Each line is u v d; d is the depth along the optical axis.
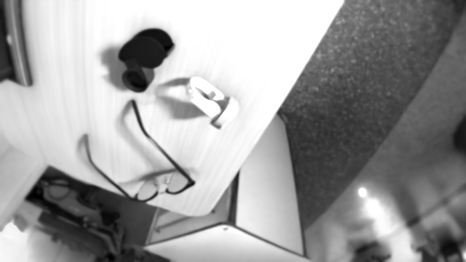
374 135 1.321
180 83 0.226
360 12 0.830
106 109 0.258
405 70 0.980
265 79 0.215
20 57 0.190
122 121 0.270
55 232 1.688
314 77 1.097
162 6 0.171
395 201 1.885
